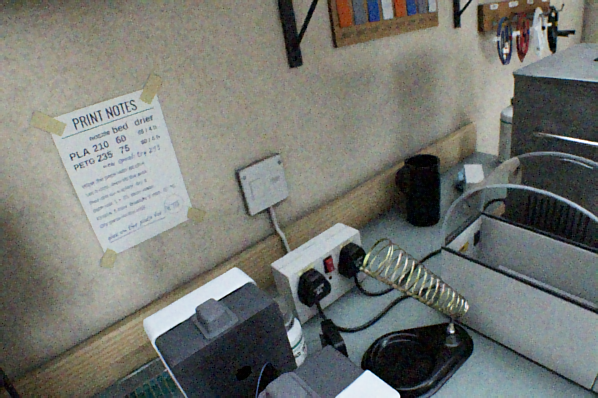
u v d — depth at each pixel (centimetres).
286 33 58.7
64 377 49.3
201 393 33.0
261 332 35.7
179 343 32.4
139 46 45.8
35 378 46.5
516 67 118.4
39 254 44.9
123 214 51.0
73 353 49.7
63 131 42.8
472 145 107.2
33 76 38.9
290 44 59.8
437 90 91.4
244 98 58.4
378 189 83.8
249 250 66.6
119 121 47.0
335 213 76.9
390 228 81.5
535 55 126.8
